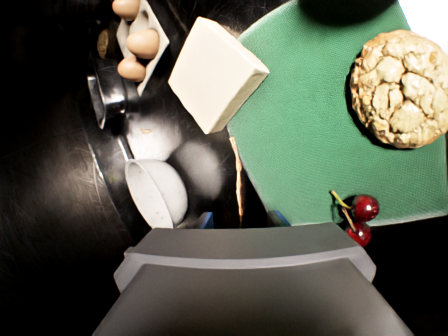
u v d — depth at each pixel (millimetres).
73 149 329
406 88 66
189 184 290
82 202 334
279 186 181
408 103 69
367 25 72
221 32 125
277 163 172
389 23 61
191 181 282
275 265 50
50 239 258
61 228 283
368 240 114
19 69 201
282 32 112
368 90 86
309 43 105
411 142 79
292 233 66
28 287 186
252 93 156
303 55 113
